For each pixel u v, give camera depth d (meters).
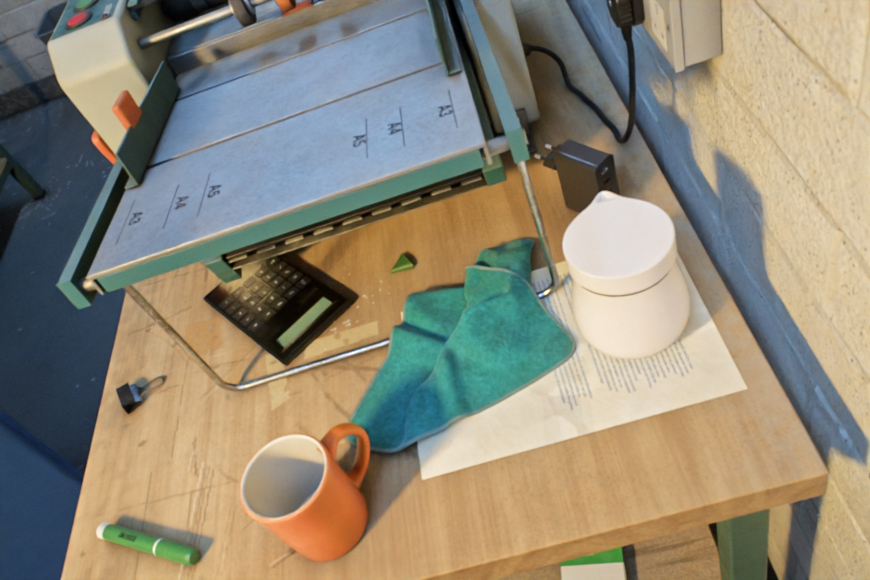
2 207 3.074
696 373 0.659
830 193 0.535
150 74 0.838
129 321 0.950
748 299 0.845
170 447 0.791
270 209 0.570
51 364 2.312
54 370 2.288
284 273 0.899
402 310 0.818
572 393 0.684
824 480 0.580
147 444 0.804
